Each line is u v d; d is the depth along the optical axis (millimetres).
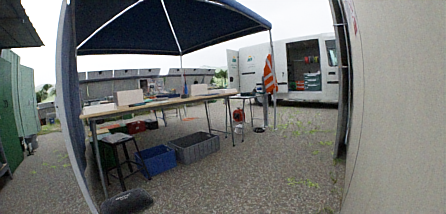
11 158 973
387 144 243
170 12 3057
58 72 647
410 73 135
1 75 889
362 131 638
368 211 246
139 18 2863
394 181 158
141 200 1020
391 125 232
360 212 315
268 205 1017
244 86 6220
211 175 1528
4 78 983
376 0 225
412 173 102
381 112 324
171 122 4145
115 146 1169
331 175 1152
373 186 278
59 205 807
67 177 1279
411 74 131
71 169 1478
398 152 171
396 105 207
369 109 503
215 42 3689
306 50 5813
